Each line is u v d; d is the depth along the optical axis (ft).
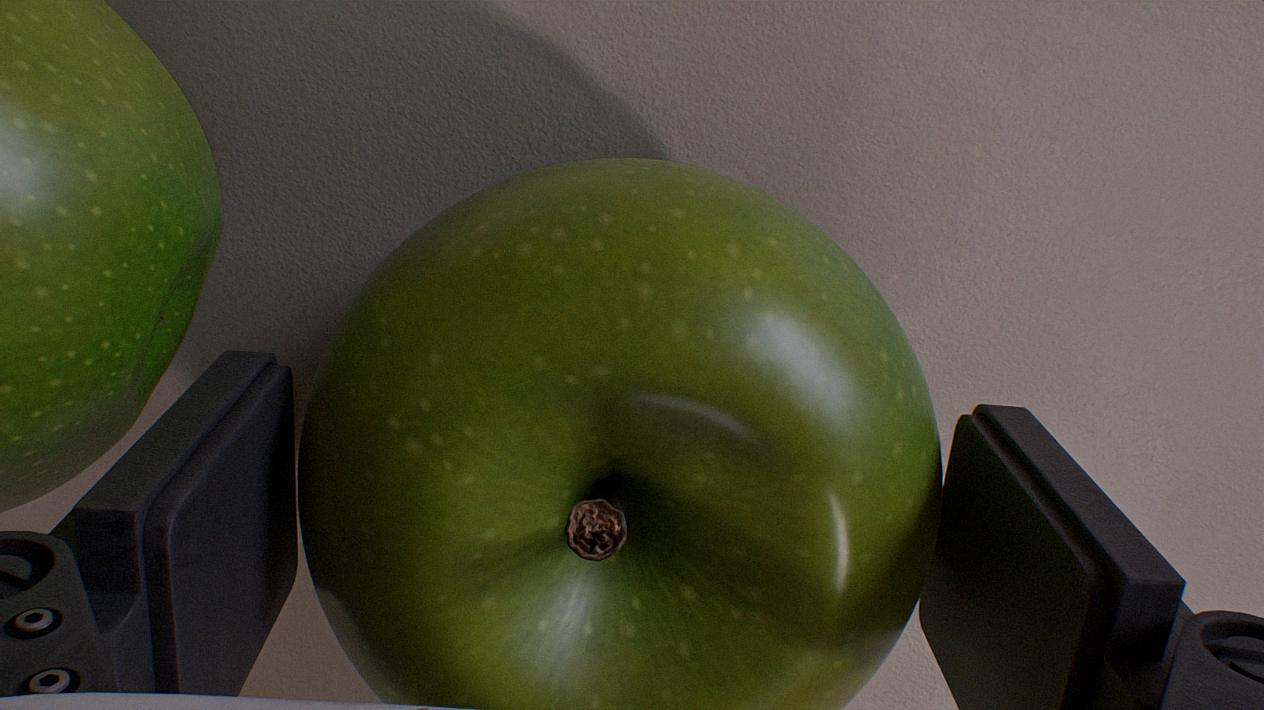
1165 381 0.608
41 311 0.350
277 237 0.555
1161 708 0.252
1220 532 0.635
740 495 0.364
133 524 0.284
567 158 0.554
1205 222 0.585
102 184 0.362
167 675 0.306
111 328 0.376
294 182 0.548
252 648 0.378
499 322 0.346
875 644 0.381
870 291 0.391
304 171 0.547
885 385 0.366
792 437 0.346
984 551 0.376
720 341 0.342
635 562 0.394
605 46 0.541
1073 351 0.599
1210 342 0.603
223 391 0.360
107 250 0.366
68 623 0.249
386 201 0.554
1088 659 0.304
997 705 0.355
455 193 0.555
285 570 0.415
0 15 0.350
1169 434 0.616
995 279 0.586
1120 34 0.556
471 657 0.358
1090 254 0.586
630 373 0.340
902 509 0.368
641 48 0.543
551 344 0.343
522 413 0.344
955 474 0.410
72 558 0.274
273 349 0.570
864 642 0.375
